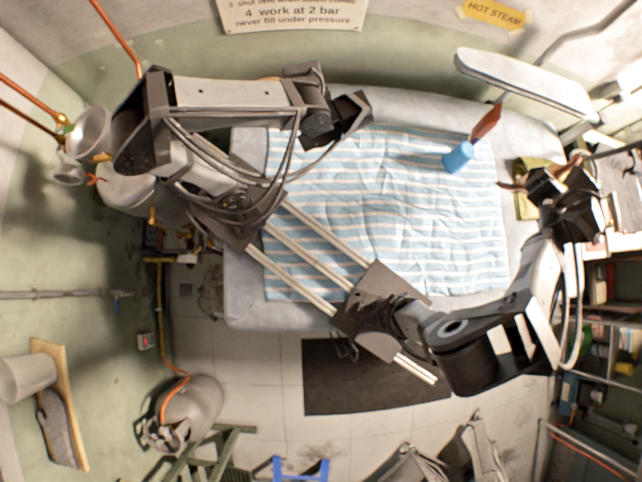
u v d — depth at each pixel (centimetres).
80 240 73.7
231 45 60.7
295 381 143.2
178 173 35.6
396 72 74.4
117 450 71.0
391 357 61.6
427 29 54.3
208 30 53.5
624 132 75.4
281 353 145.1
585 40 40.9
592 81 54.5
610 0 27.8
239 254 66.2
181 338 143.4
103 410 71.2
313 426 139.5
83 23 38.4
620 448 91.1
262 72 74.3
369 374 144.6
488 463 94.1
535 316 18.8
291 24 54.9
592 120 57.4
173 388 108.0
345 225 68.0
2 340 37.5
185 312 145.6
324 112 36.1
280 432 138.0
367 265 65.1
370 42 61.9
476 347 22.5
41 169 53.0
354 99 40.5
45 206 56.1
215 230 64.0
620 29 33.1
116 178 63.4
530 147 74.9
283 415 139.8
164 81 22.9
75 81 56.6
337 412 140.6
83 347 69.3
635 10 27.0
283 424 138.9
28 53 38.7
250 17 51.2
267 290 65.2
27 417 38.8
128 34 47.2
